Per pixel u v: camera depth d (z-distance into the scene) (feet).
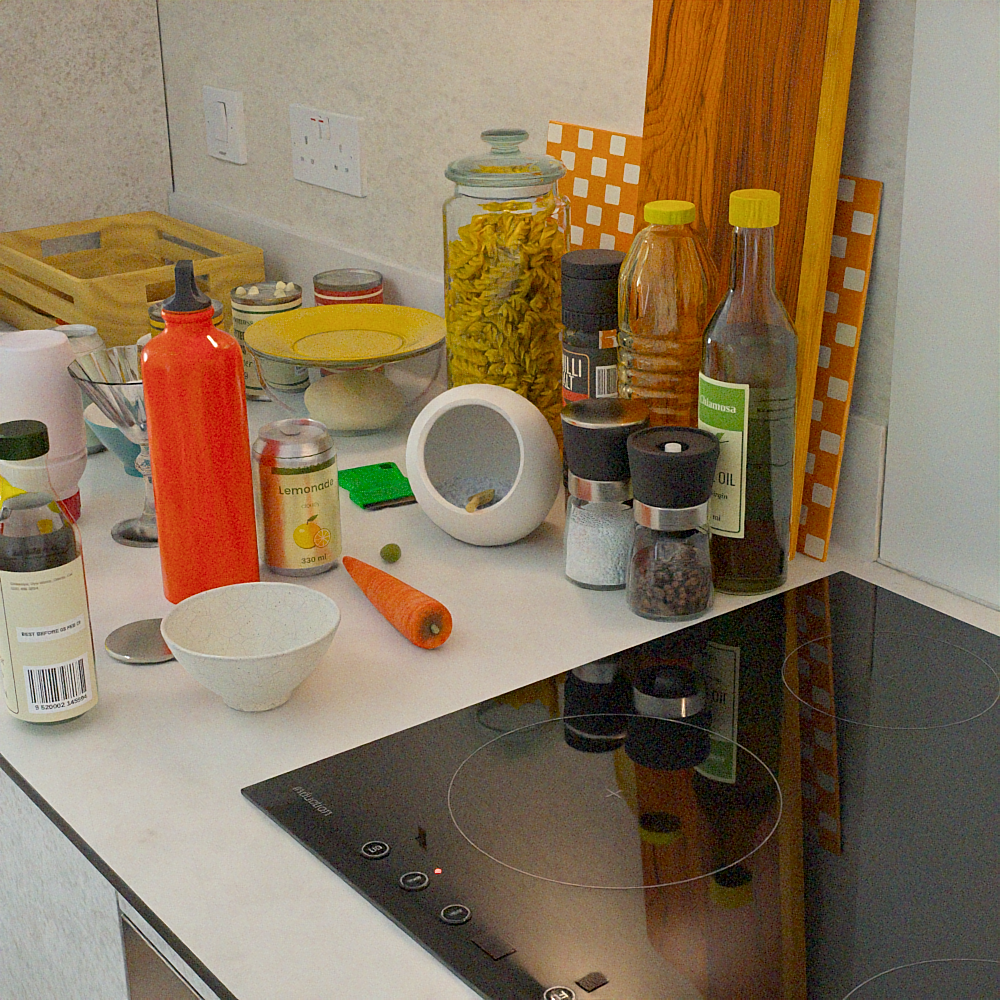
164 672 3.991
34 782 3.539
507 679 3.923
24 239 6.974
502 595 4.353
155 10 7.117
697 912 3.043
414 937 2.998
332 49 6.117
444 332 5.480
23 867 3.940
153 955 3.352
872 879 3.127
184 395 4.096
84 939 3.692
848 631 4.084
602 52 4.951
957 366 4.139
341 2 5.999
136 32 7.096
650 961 2.915
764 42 4.257
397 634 4.154
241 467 4.233
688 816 3.338
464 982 2.887
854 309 4.318
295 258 6.608
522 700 3.794
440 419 4.803
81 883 3.616
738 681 3.858
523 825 3.320
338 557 4.601
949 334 4.136
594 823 3.321
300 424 4.500
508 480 4.827
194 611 3.898
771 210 4.018
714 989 2.842
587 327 4.550
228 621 3.945
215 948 3.000
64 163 7.072
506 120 5.393
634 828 3.302
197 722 3.763
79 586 3.648
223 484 4.202
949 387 4.174
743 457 4.168
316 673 3.971
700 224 4.533
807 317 4.276
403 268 6.029
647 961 2.915
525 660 4.011
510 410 4.508
